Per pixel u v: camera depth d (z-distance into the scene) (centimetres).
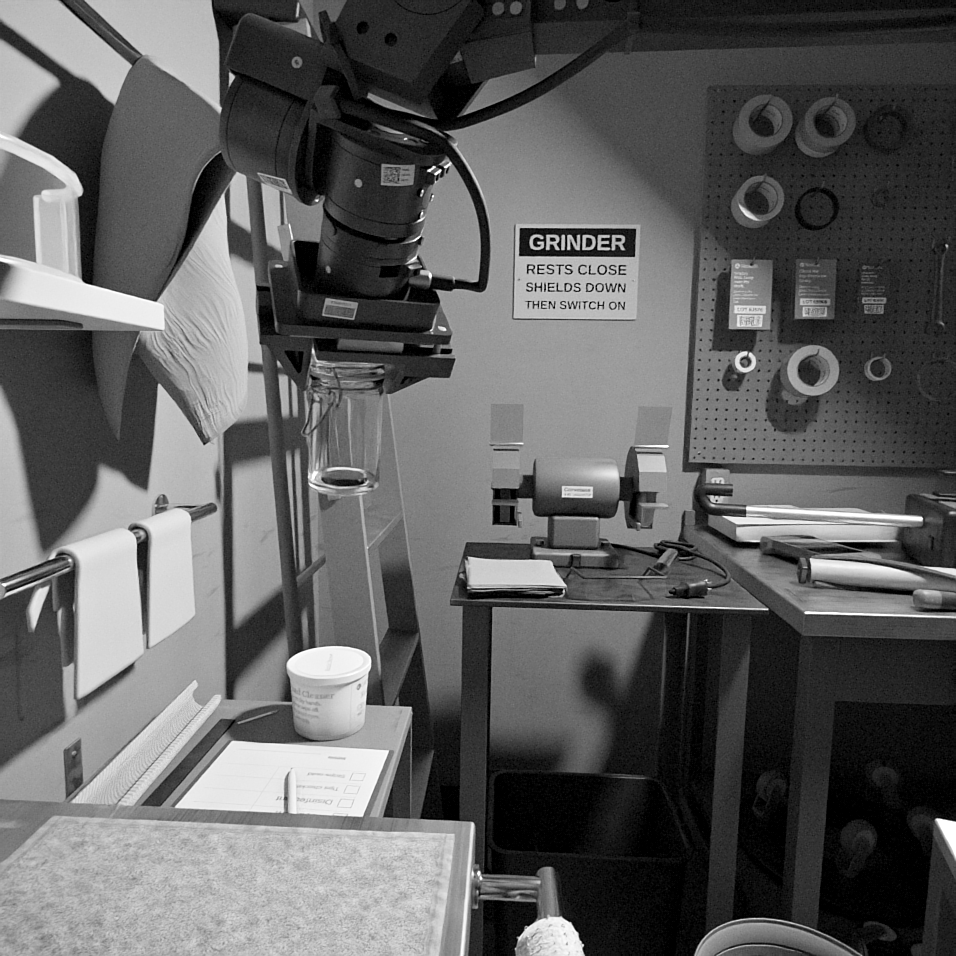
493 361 182.8
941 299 168.7
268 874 47.4
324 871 47.8
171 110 72.3
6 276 35.1
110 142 79.8
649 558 144.6
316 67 34.6
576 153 175.7
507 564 126.4
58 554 69.7
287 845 50.5
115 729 92.4
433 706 194.6
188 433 111.6
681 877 126.4
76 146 81.3
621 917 127.6
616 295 178.7
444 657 192.8
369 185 35.1
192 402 76.4
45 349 76.7
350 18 32.7
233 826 52.6
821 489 182.1
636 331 180.0
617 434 183.3
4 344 70.4
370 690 122.7
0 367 69.9
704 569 136.1
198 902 44.7
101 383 78.1
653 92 173.1
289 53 34.7
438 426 185.5
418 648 170.9
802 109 169.5
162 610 86.2
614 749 193.3
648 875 125.9
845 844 137.4
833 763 190.5
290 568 125.3
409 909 44.3
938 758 188.7
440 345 43.2
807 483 182.2
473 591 114.5
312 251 42.7
